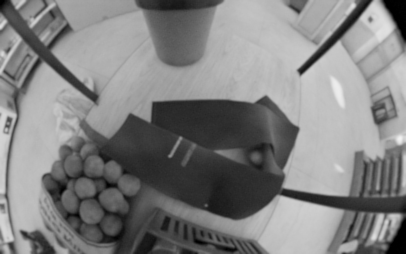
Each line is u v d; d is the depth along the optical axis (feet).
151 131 1.226
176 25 0.848
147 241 0.934
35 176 1.332
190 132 1.254
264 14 3.028
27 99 1.779
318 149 1.845
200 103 1.335
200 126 1.274
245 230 1.029
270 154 0.989
